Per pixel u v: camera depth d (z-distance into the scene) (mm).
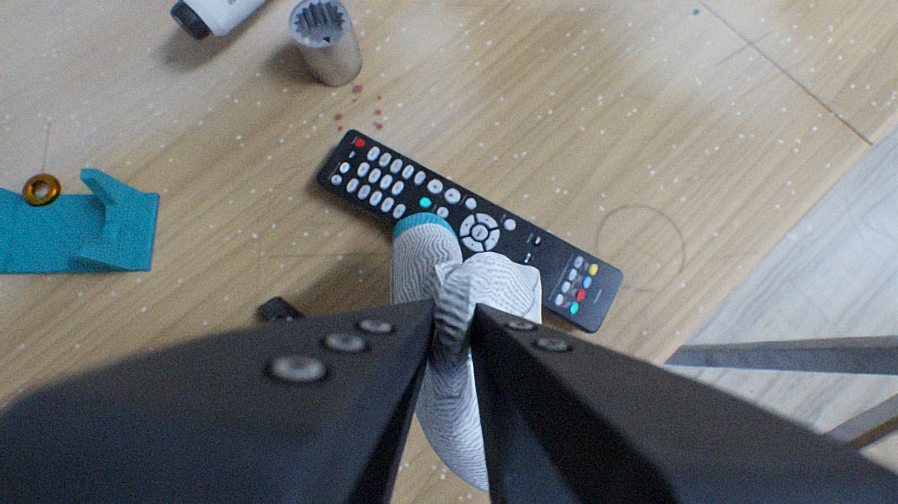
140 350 310
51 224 323
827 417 1161
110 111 350
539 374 54
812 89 358
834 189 1301
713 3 376
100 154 342
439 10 372
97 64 359
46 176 327
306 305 317
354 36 330
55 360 308
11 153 341
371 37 366
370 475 64
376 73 359
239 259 324
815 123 352
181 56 361
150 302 317
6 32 365
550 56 363
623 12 373
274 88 355
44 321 314
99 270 316
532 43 366
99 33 365
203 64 360
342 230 330
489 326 83
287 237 328
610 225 332
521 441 72
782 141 348
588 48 365
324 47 311
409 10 372
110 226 303
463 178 339
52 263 317
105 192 294
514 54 363
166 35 365
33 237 321
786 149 346
